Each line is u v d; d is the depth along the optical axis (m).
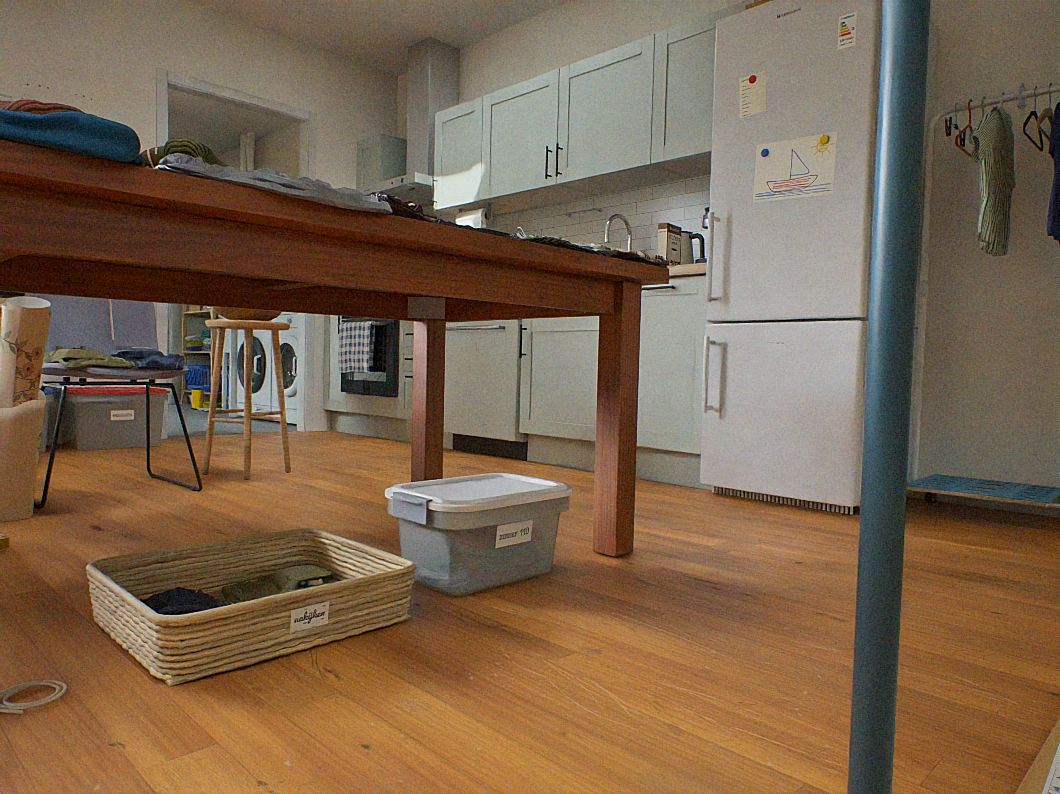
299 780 0.865
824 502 2.550
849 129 2.469
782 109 2.634
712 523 2.364
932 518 2.537
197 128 6.752
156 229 1.106
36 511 2.292
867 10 2.422
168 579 1.476
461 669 1.190
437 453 2.511
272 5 4.362
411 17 4.470
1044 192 2.627
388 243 1.381
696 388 2.988
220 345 3.075
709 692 1.128
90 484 2.789
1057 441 2.611
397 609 1.377
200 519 2.237
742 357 2.760
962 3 2.802
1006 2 2.700
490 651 1.267
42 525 2.109
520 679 1.158
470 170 4.338
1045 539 2.252
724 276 2.808
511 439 3.742
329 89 5.022
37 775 0.862
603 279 1.859
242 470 3.229
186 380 7.428
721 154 2.809
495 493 1.653
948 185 2.845
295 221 1.183
